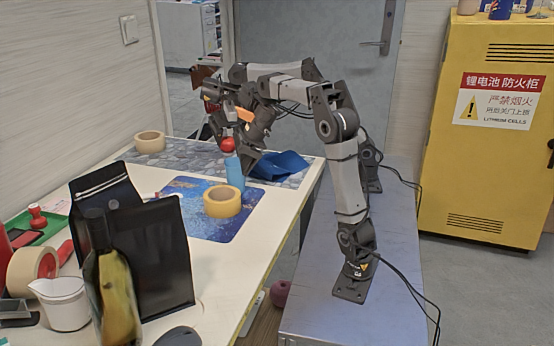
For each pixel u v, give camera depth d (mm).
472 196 2222
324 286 1054
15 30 1158
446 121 2098
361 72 2337
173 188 1334
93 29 1408
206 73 2956
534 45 1860
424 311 982
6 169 1187
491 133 2060
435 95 2110
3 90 1148
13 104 1179
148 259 824
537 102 1947
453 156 2162
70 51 1332
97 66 1444
